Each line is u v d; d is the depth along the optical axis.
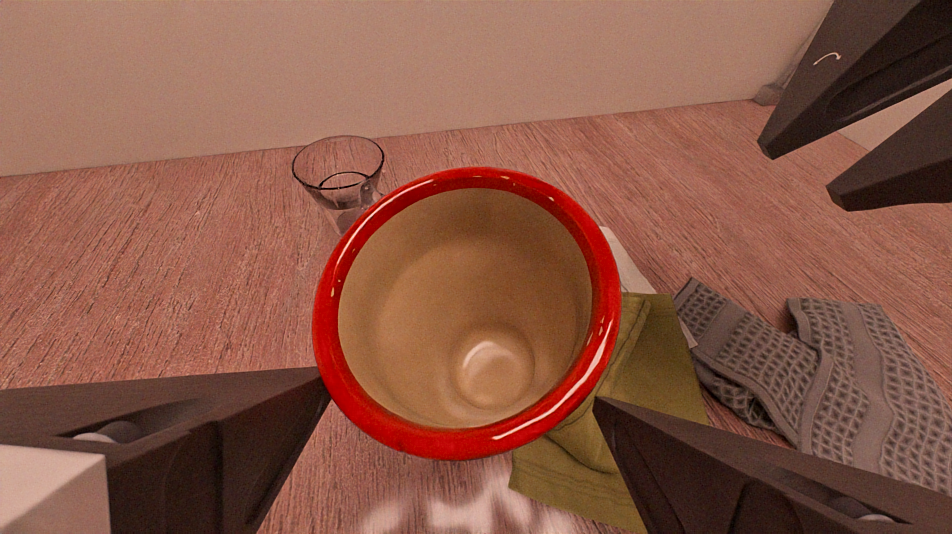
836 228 0.411
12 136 0.391
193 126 0.429
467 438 0.065
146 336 0.296
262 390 0.060
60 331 0.296
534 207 0.099
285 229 0.381
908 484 0.051
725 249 0.383
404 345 0.125
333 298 0.091
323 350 0.081
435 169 0.459
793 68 0.578
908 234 0.409
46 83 0.362
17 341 0.289
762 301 0.340
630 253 0.375
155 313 0.310
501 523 0.222
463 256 0.133
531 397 0.106
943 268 0.376
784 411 0.259
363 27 0.392
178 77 0.386
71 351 0.285
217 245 0.363
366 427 0.070
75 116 0.391
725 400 0.267
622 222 0.406
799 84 0.081
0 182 0.414
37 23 0.325
